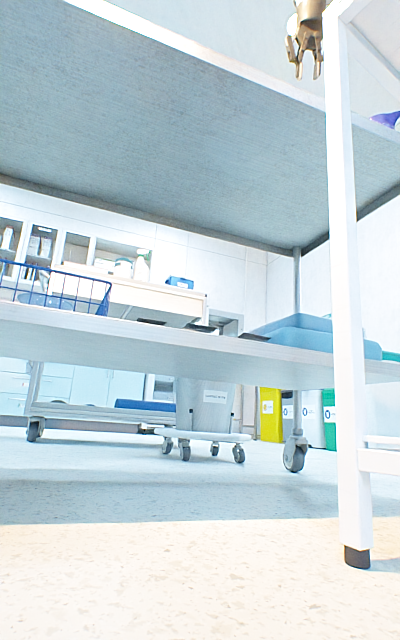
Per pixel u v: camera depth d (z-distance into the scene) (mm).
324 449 3201
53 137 1000
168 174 1117
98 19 694
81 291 1951
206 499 728
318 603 321
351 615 305
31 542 419
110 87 835
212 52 737
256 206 1247
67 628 257
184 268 4811
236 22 2606
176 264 4782
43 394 3317
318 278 4109
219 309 4861
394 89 753
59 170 1134
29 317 517
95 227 4494
